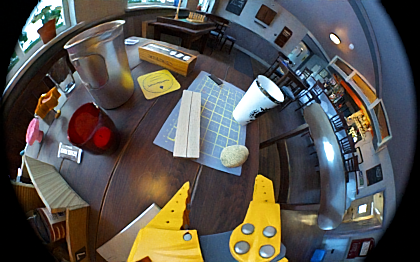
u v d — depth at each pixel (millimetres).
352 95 1251
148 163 138
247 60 2833
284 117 1838
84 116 115
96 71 79
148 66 245
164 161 150
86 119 116
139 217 83
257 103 172
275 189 947
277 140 460
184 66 242
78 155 79
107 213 65
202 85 269
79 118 107
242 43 3068
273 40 2565
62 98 86
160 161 147
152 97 199
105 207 69
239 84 346
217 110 241
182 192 70
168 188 130
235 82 343
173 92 227
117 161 118
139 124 164
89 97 136
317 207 140
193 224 109
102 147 101
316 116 293
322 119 265
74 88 117
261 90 152
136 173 123
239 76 381
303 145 1659
